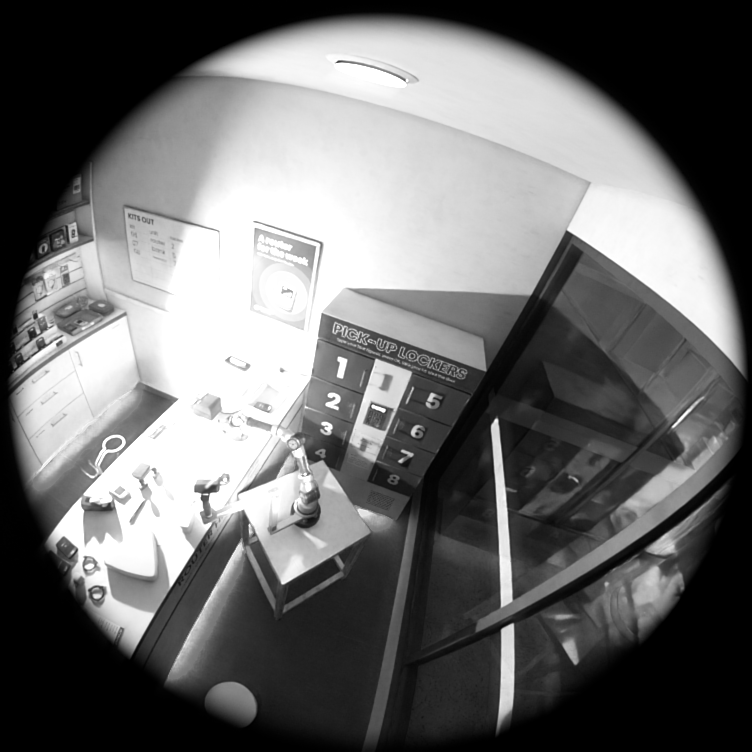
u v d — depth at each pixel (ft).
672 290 2.379
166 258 7.077
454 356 5.628
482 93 1.959
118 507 4.588
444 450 8.645
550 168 4.642
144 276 7.506
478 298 6.132
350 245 6.095
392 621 6.892
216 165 5.693
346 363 6.091
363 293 6.599
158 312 8.022
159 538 4.466
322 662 6.073
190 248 6.802
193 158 5.681
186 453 5.681
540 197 4.920
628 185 3.126
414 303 6.478
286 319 7.339
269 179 5.679
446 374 5.737
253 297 7.195
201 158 5.658
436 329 6.261
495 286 5.930
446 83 2.017
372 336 5.629
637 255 2.994
